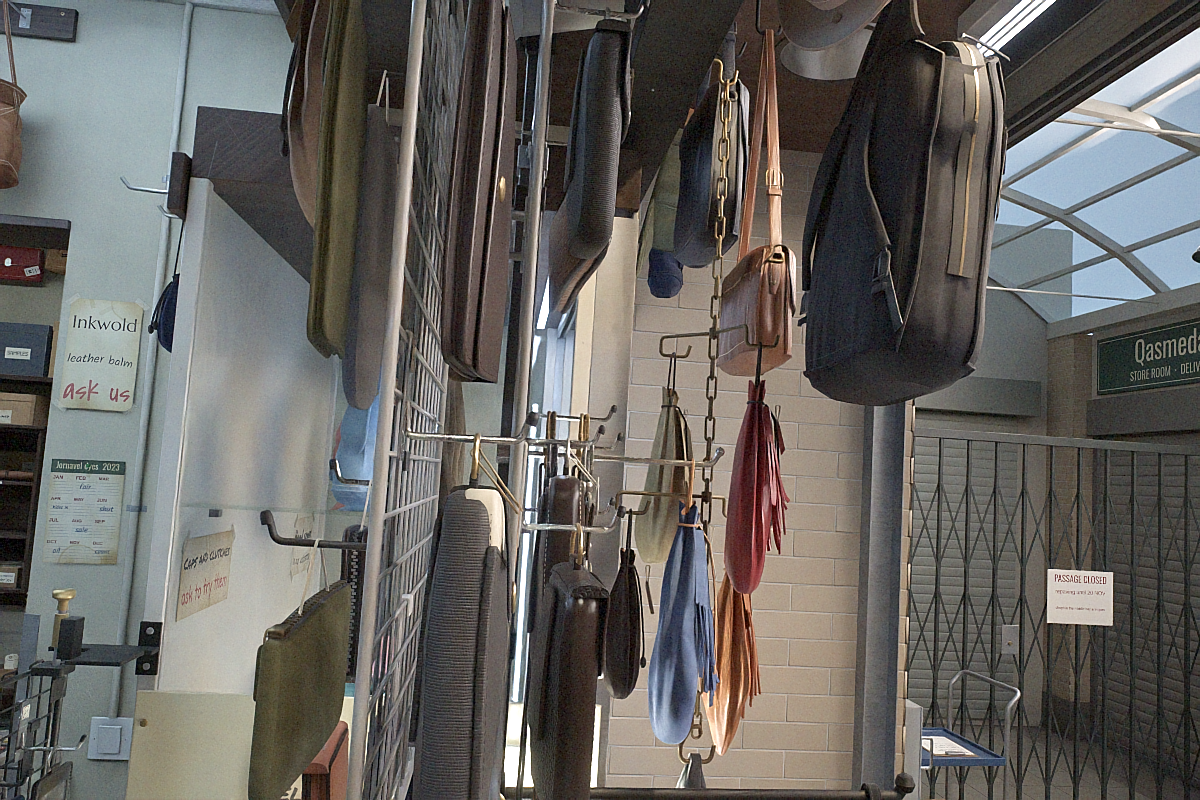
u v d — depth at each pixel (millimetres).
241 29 2007
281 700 374
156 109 1970
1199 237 5782
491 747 378
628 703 1986
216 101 1987
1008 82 1625
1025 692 7403
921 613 7328
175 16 1992
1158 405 6489
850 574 2070
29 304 3938
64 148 1940
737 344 1146
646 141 1149
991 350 7617
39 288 3948
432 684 362
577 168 548
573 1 757
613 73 531
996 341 7629
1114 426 6943
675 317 2071
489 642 370
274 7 1998
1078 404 7283
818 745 2028
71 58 1958
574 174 554
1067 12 1413
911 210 820
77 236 1928
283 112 642
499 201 443
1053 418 7531
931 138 819
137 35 1979
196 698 1005
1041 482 7572
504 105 437
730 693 974
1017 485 7544
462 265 407
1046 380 7654
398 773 540
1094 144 5424
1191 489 6221
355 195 418
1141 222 5992
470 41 416
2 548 3836
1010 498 7500
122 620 1860
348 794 361
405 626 550
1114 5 1342
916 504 7395
